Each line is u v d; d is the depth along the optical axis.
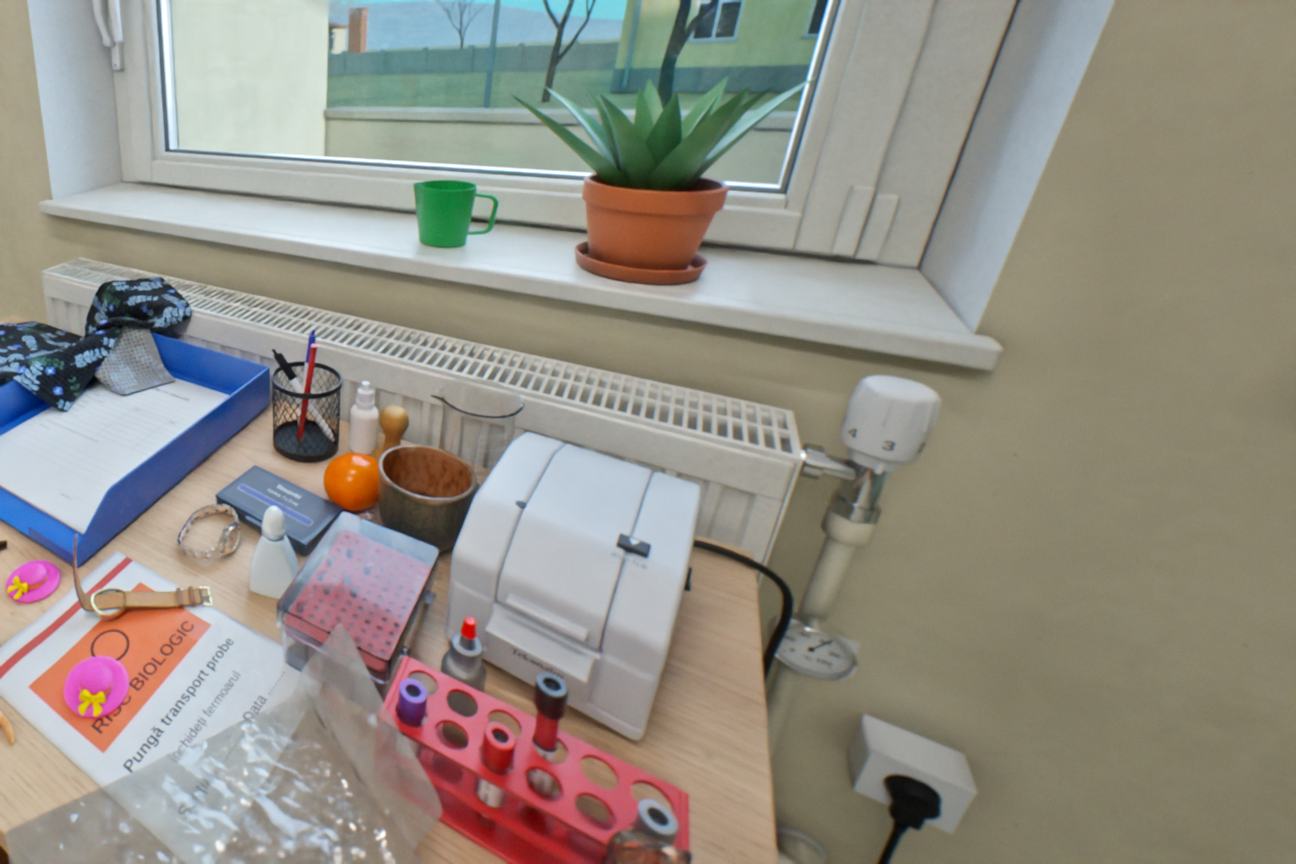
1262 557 0.506
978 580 0.612
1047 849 0.642
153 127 1.310
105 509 0.611
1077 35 0.507
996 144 0.600
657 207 0.668
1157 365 0.508
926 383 0.591
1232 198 0.464
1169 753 0.570
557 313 0.767
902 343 0.571
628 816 0.337
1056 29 0.540
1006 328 0.551
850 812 0.741
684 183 0.675
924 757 0.658
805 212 0.739
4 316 1.517
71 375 0.877
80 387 0.878
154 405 0.850
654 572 0.418
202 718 0.457
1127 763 0.588
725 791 0.399
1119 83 0.478
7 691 0.482
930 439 0.601
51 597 0.567
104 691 0.470
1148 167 0.482
